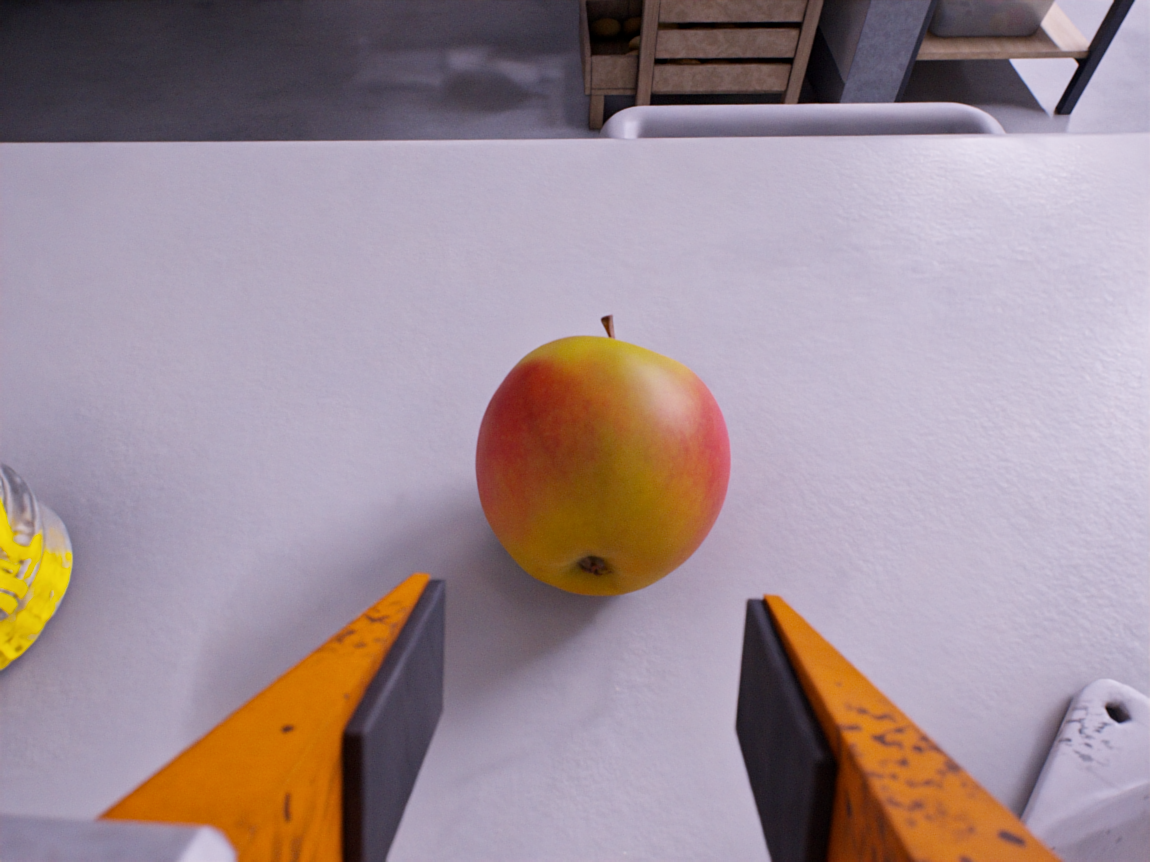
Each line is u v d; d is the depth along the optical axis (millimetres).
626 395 166
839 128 369
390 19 2107
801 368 252
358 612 200
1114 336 263
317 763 59
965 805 55
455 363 250
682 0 1589
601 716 185
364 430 234
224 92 1882
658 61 1793
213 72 1933
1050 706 189
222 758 56
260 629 196
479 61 1992
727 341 258
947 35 1819
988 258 285
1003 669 194
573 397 166
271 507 217
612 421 163
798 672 77
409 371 248
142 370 245
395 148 317
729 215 297
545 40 2060
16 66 1927
